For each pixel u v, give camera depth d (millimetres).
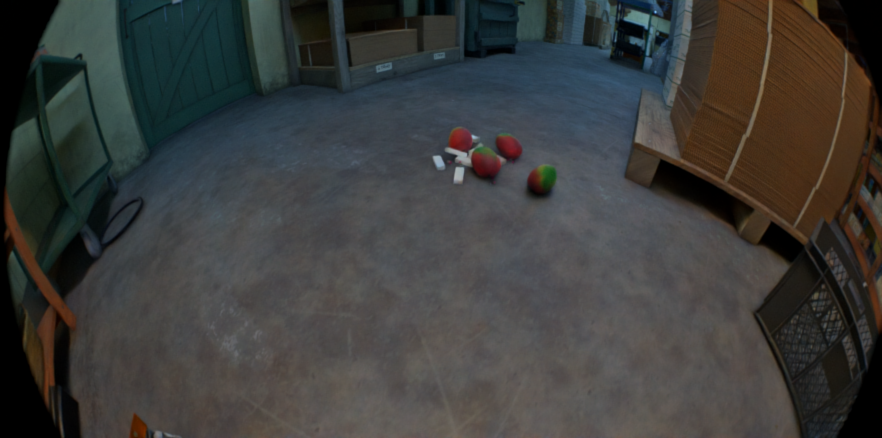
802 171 307
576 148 889
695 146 572
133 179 852
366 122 1049
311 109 1246
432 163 786
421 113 1111
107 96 592
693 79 605
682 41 809
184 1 860
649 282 457
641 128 768
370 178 728
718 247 515
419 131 963
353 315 420
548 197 667
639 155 685
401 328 407
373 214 614
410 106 1187
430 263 509
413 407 313
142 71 856
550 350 374
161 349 296
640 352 350
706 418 226
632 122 1186
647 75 3105
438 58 1928
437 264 507
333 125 1044
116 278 383
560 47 4358
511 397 322
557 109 1215
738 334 322
